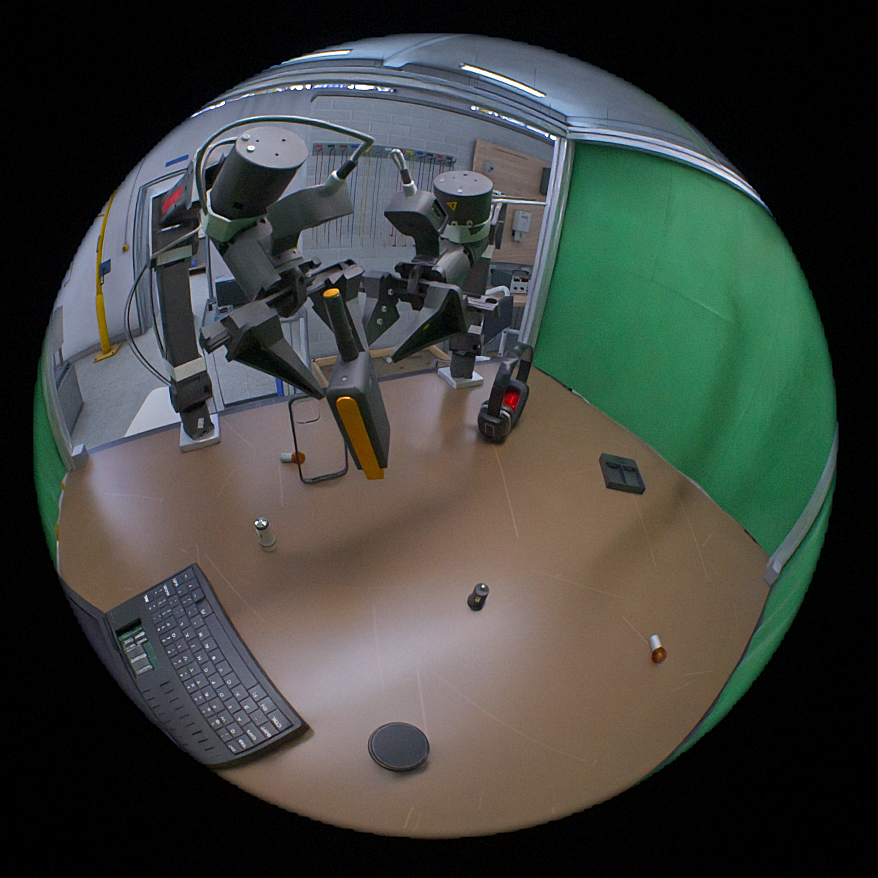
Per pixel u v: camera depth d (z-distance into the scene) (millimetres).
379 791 211
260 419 682
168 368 486
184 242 370
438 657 359
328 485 562
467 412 788
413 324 311
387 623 388
